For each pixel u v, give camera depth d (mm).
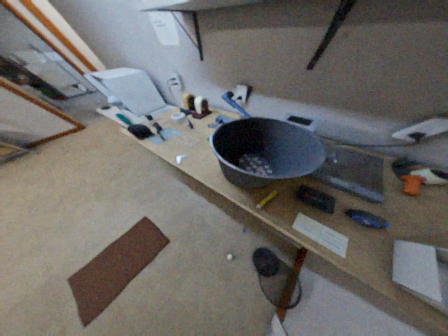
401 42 302
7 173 1556
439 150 432
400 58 322
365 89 406
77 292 805
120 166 1576
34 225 1112
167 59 782
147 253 937
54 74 2949
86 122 2413
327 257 304
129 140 1957
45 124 1869
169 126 754
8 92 1483
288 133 343
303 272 772
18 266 914
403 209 376
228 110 873
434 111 365
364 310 459
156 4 375
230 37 492
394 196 405
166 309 749
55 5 952
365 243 321
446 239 322
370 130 497
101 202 1244
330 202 386
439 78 315
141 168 1541
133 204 1218
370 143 538
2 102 1496
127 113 1186
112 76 840
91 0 719
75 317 739
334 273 627
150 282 833
